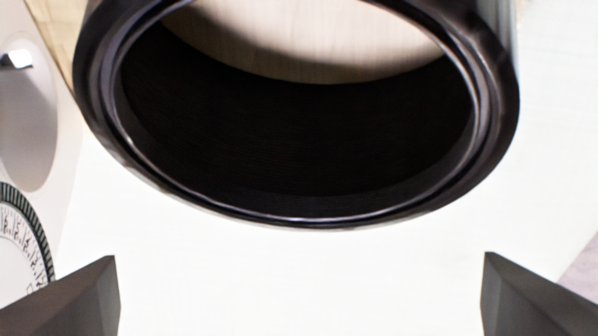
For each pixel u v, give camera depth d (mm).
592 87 270
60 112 291
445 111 256
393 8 191
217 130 272
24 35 268
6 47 258
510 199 319
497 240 339
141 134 242
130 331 431
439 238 343
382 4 190
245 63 282
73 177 301
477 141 225
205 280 388
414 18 193
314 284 380
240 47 277
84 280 154
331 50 273
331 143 273
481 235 338
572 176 305
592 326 125
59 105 290
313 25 265
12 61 283
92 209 357
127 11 202
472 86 206
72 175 300
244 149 272
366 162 267
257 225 264
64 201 295
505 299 147
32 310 140
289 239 357
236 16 266
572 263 1952
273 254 366
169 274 388
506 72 203
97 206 355
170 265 382
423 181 241
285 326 410
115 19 205
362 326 401
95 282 153
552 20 251
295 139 275
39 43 277
